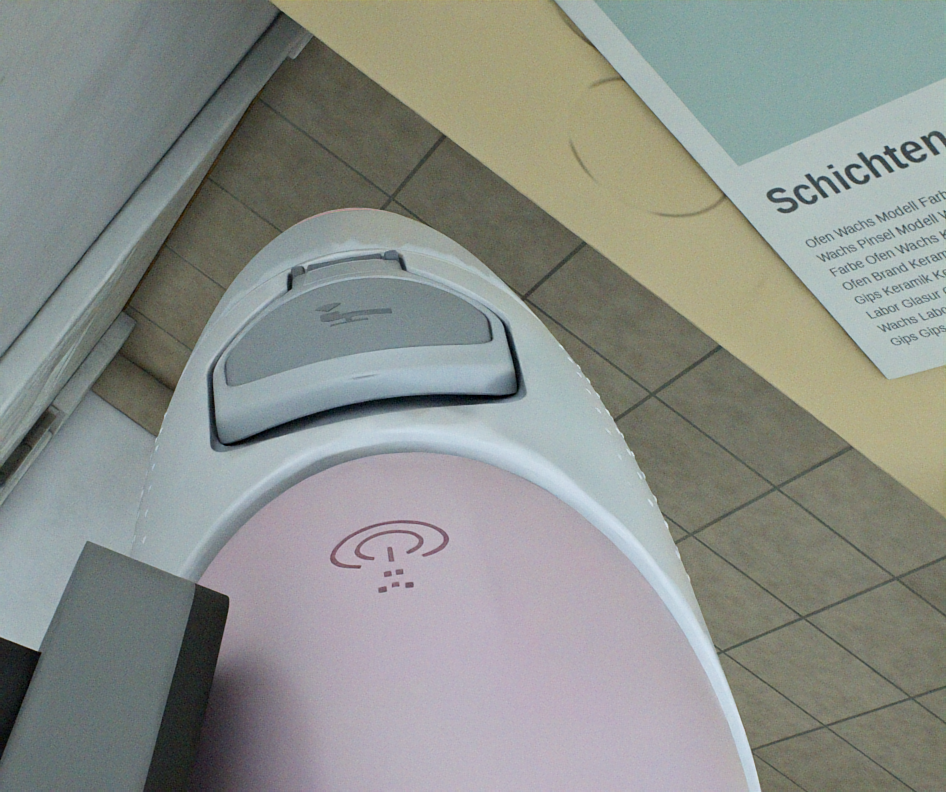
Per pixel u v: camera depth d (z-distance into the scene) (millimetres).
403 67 666
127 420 2545
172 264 2311
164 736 62
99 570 69
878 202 600
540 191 685
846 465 1972
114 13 683
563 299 1977
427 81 666
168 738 62
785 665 2381
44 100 670
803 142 595
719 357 1928
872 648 2245
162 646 67
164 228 2068
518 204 1884
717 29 574
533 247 1930
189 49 1016
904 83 555
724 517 2169
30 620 2369
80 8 609
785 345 689
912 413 685
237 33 1228
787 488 2059
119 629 66
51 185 858
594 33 601
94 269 1283
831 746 2499
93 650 65
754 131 602
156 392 2573
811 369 693
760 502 2107
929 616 2128
